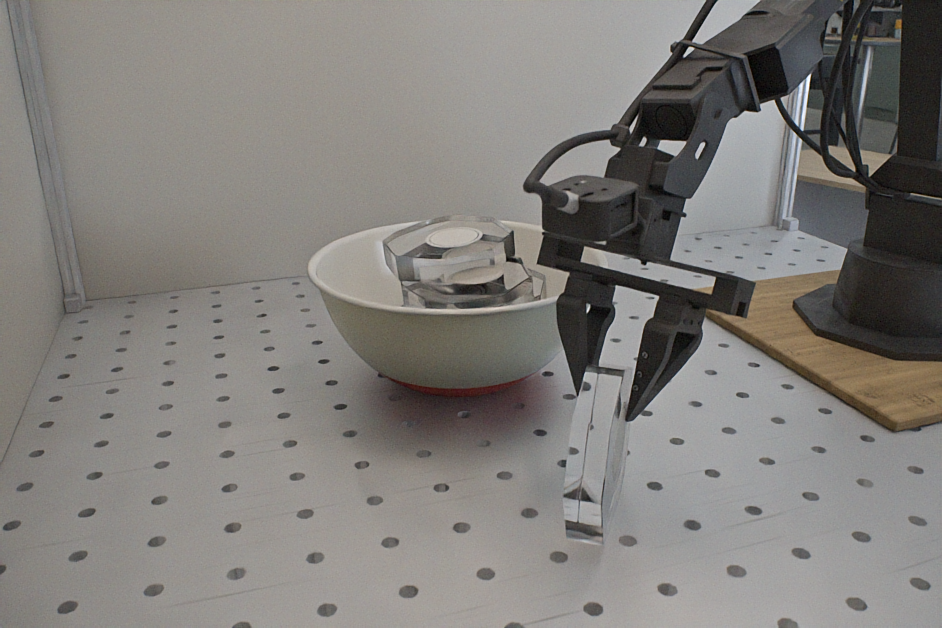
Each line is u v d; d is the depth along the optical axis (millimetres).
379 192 1053
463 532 557
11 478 607
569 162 1124
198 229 995
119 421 692
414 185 1064
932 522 543
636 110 546
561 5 1040
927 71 720
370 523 553
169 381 768
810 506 564
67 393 744
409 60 1004
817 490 582
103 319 922
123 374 782
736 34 541
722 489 586
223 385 757
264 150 987
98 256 968
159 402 726
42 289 844
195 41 917
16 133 810
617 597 480
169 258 996
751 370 775
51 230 922
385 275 839
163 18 898
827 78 6470
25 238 798
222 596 484
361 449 646
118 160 936
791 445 643
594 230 446
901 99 753
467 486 595
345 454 639
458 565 510
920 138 757
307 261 1055
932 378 726
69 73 887
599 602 477
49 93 888
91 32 880
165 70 918
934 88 723
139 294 1000
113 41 890
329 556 520
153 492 590
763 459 628
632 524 548
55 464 626
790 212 1256
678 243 1187
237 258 1024
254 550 526
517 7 1023
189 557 519
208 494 587
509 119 1074
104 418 707
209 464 626
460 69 1028
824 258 1112
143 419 695
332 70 978
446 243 725
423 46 1003
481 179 1092
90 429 679
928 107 736
